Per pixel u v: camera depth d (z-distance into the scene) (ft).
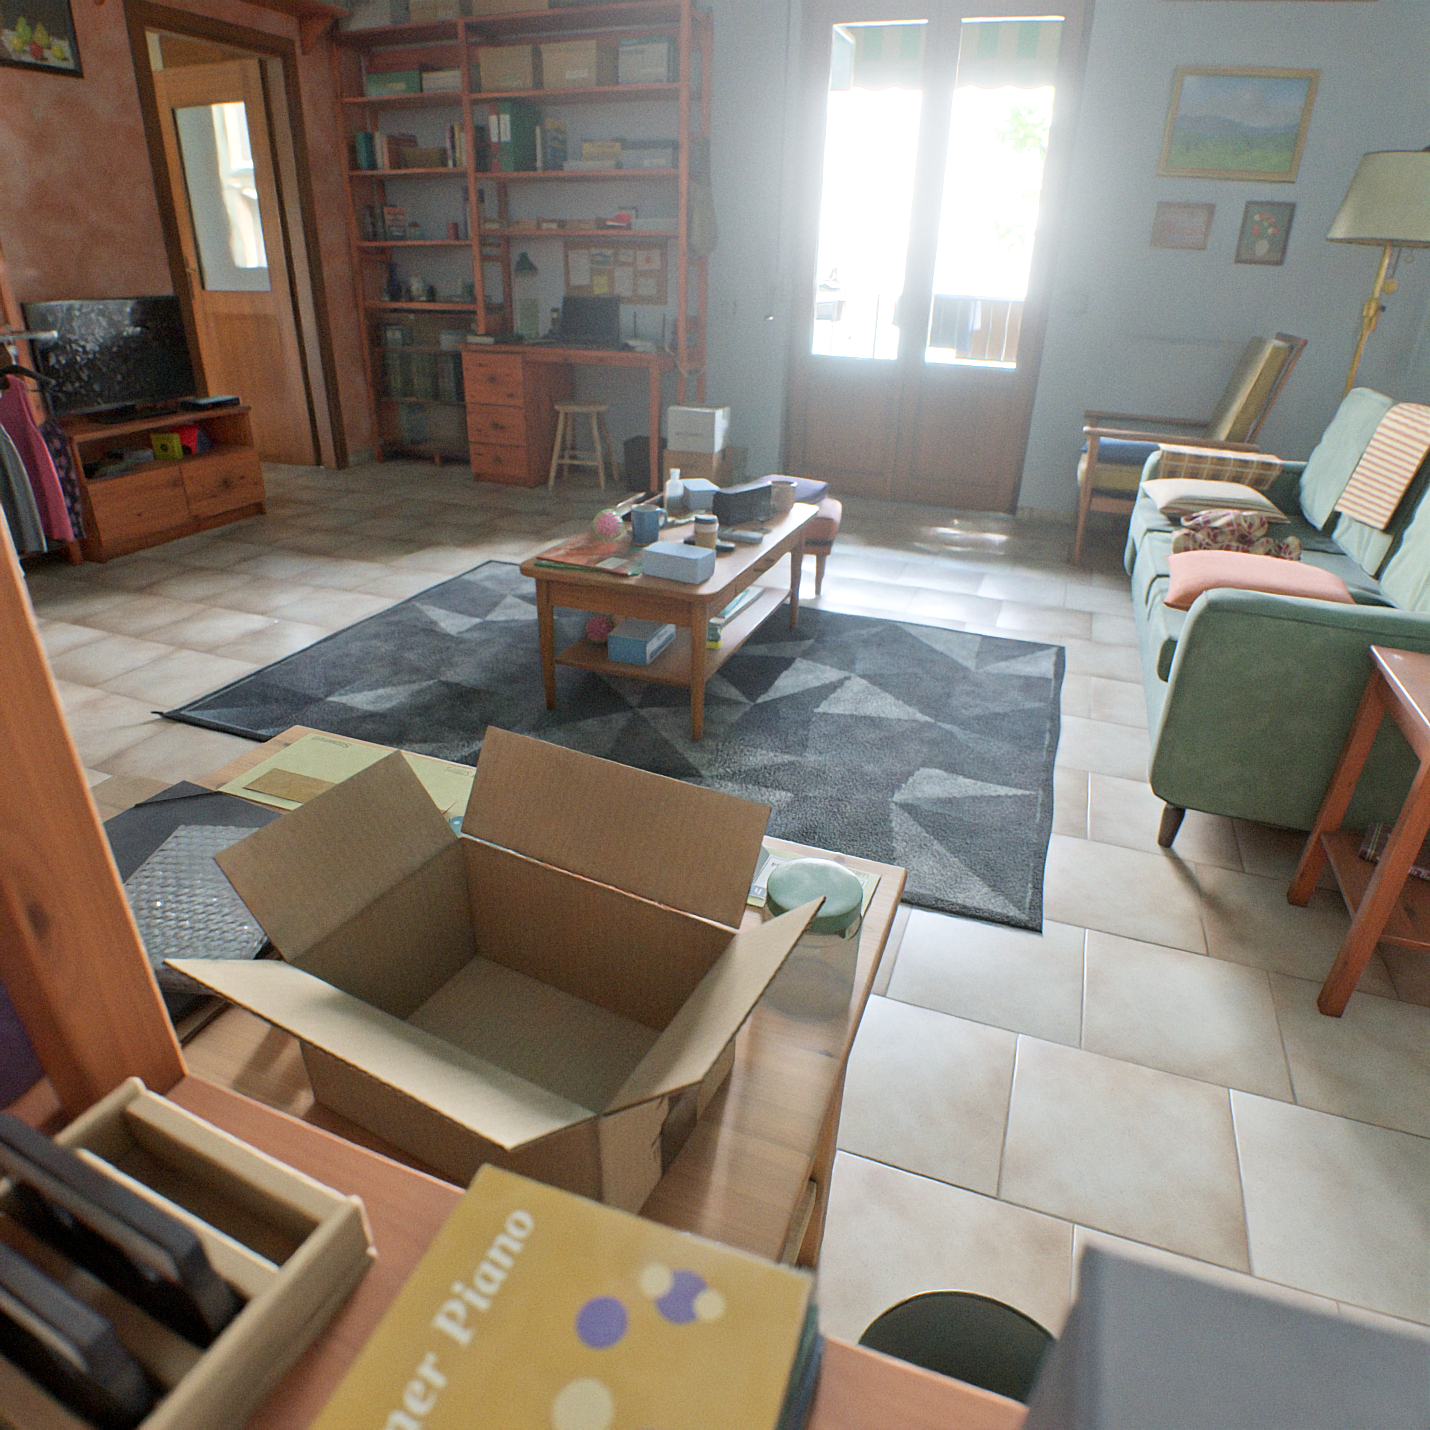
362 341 17.041
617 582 7.228
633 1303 0.919
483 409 15.849
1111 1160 4.159
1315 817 5.878
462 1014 2.315
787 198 14.317
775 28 13.341
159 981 2.298
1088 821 6.820
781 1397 0.841
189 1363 0.839
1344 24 10.975
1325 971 5.349
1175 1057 4.734
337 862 2.061
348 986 2.074
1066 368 13.923
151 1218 0.841
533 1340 0.882
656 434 14.929
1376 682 5.180
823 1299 3.556
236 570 11.701
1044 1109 4.422
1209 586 6.433
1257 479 10.095
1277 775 5.849
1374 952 5.510
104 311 11.655
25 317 10.728
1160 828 6.500
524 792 2.274
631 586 7.193
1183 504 9.185
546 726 7.931
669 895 2.093
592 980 2.328
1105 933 5.649
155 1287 0.900
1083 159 12.680
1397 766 5.542
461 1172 1.868
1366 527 7.606
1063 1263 3.702
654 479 15.280
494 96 14.253
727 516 8.816
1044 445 14.510
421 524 13.920
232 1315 0.889
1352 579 7.780
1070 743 7.956
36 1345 0.843
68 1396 0.834
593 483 16.780
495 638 9.736
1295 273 12.330
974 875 6.138
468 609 10.528
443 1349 0.870
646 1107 1.747
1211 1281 0.570
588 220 15.386
